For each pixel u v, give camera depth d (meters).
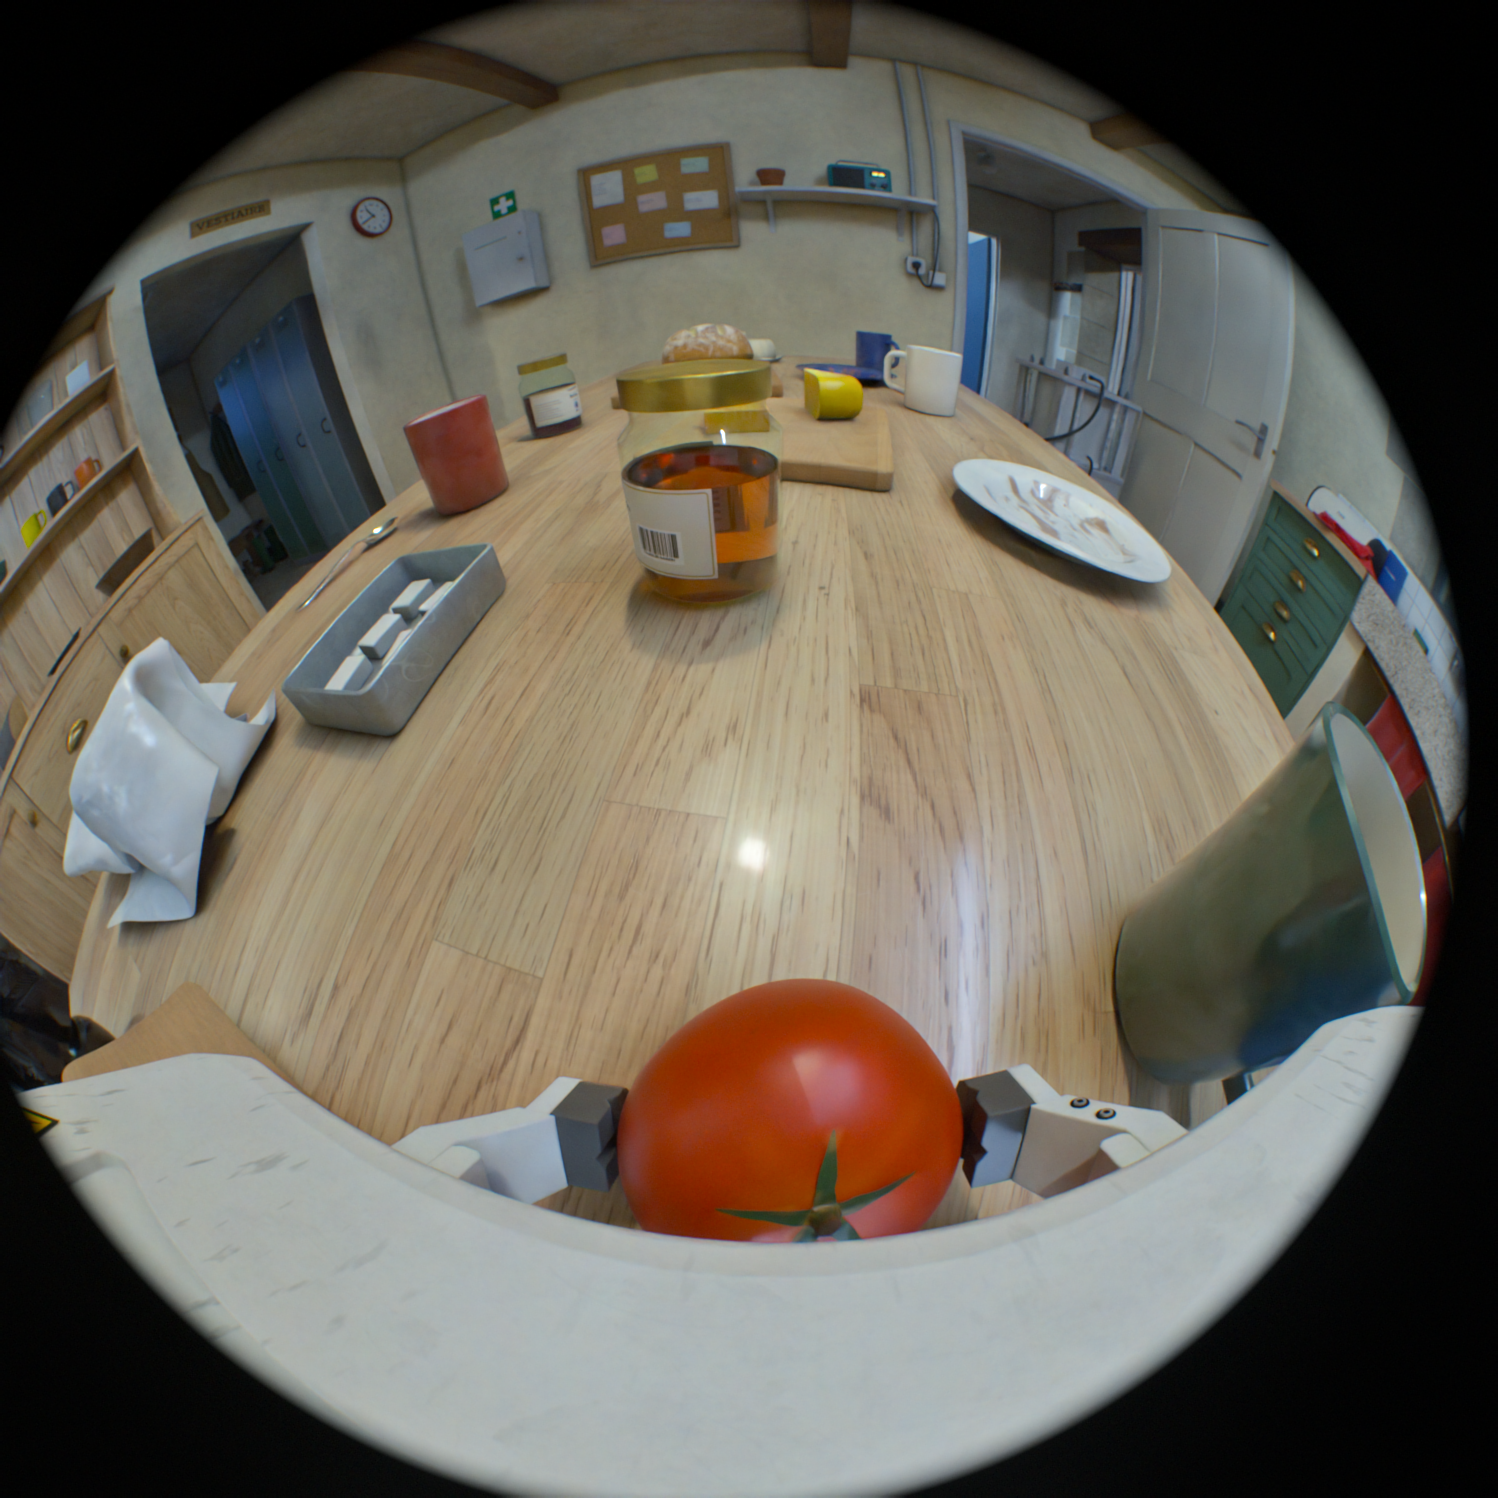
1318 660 0.502
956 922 0.118
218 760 0.157
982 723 0.161
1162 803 0.128
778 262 1.285
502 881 0.139
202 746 0.150
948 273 1.111
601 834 0.147
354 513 2.184
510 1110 0.063
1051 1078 0.084
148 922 0.122
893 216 0.957
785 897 0.130
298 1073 0.094
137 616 0.551
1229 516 0.808
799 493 0.298
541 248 1.267
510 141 0.691
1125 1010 0.084
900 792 0.147
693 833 0.145
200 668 0.806
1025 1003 0.099
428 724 0.187
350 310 1.071
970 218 1.699
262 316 1.203
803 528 0.262
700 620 0.211
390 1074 0.099
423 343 1.600
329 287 0.882
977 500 0.245
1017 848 0.129
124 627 0.513
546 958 0.123
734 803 0.150
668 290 1.471
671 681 0.187
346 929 0.129
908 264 1.118
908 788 0.147
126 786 0.094
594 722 0.177
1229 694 0.156
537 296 1.509
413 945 0.126
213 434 1.819
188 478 0.742
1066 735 0.153
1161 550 0.221
